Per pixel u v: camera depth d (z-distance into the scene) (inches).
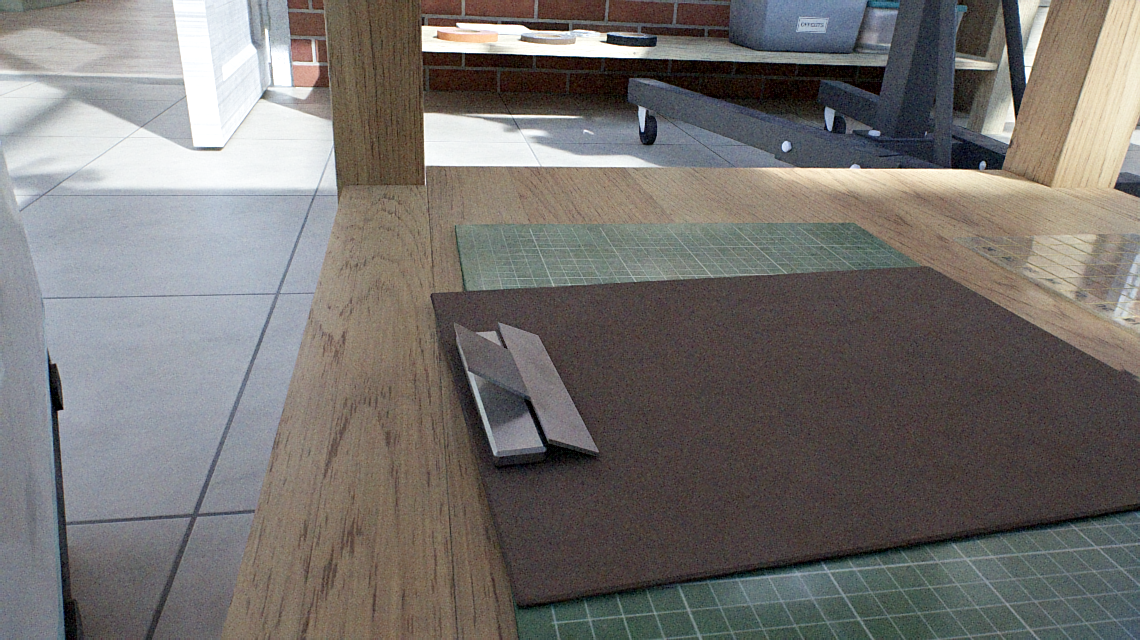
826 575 9.85
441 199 23.87
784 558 9.93
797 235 22.08
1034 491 11.50
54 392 16.26
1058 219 25.37
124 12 167.54
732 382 13.99
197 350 34.89
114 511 25.04
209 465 27.45
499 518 10.34
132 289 40.37
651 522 10.43
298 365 14.22
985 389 14.25
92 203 52.42
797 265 19.89
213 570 22.96
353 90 23.61
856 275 19.16
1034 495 11.41
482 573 9.75
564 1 96.59
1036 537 10.72
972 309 17.60
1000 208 26.21
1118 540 10.76
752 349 15.22
